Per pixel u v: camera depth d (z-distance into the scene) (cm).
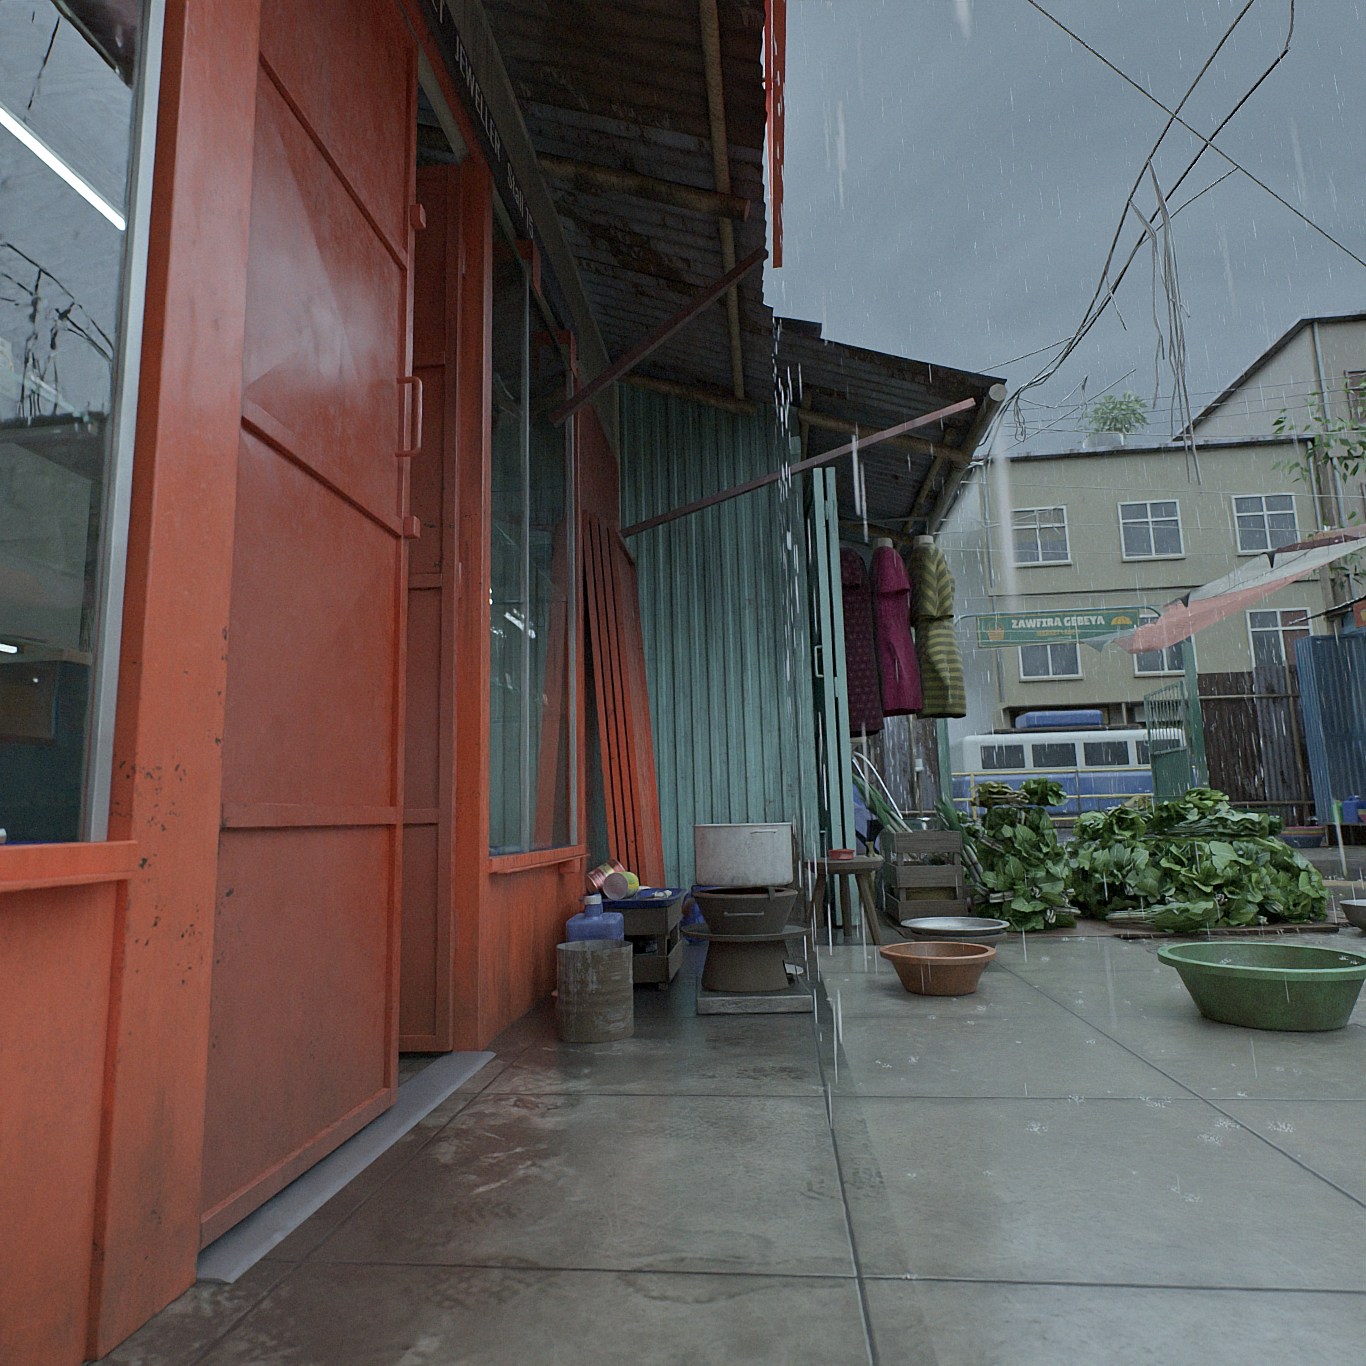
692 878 380.4
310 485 130.8
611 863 268.2
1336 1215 102.6
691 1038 192.2
